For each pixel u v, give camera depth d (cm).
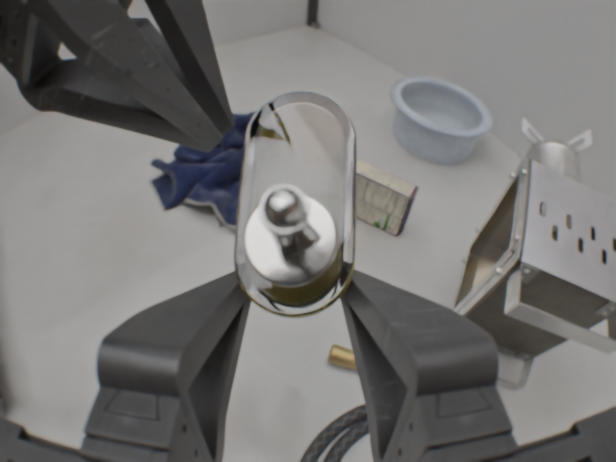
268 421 33.2
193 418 7.5
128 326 7.8
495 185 56.7
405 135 58.5
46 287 40.0
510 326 31.6
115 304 39.8
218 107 12.3
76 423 30.2
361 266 45.4
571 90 47.6
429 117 66.2
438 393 6.9
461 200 53.8
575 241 24.3
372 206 47.1
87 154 56.4
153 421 6.2
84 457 5.4
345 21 84.8
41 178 52.4
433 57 69.4
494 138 65.5
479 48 59.3
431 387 6.9
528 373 34.0
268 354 37.8
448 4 59.4
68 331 36.8
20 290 39.1
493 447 5.7
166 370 6.7
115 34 8.5
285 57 80.1
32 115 64.1
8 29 7.5
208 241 46.5
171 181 52.0
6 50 8.3
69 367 34.0
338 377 36.6
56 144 58.3
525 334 31.6
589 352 37.9
